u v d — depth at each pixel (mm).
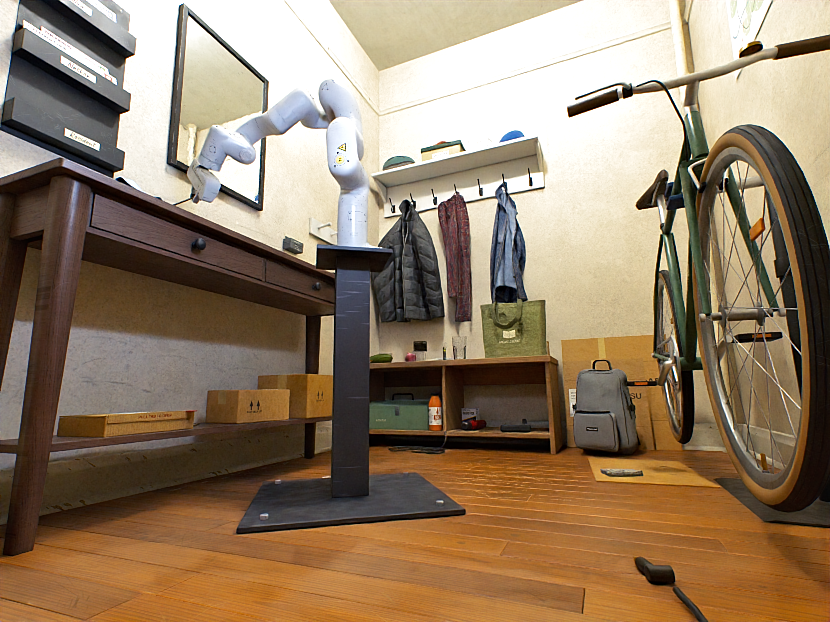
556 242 2596
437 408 2336
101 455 1300
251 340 1889
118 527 1008
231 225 1842
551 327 2529
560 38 2794
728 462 1771
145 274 1370
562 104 2719
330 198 2561
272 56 2190
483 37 3020
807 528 935
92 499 1245
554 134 2708
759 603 610
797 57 1301
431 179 2983
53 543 911
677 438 1697
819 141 1217
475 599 623
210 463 1622
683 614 580
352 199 1350
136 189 1090
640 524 962
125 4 1503
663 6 2573
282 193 2165
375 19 2882
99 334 1327
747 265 1864
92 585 701
